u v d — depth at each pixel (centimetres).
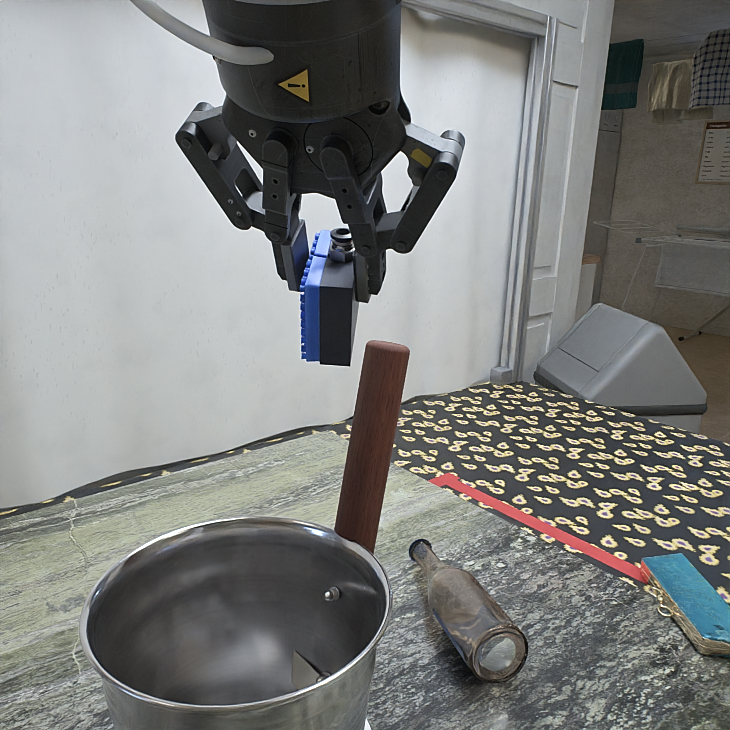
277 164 28.9
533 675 63.9
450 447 117.9
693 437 126.1
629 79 357.2
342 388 127.3
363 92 24.7
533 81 139.2
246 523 52.0
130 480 101.7
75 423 96.6
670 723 58.7
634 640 69.2
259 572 52.9
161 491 98.3
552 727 57.8
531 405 141.4
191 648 51.8
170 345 103.0
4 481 91.4
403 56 118.6
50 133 85.6
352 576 48.8
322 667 52.6
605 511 96.5
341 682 37.6
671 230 565.6
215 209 102.2
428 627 70.3
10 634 67.3
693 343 520.4
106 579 44.2
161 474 104.0
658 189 568.0
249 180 33.6
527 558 83.7
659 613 73.7
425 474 106.8
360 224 31.5
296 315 118.1
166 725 35.3
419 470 108.2
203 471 105.3
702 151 535.9
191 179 98.3
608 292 618.4
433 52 124.2
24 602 72.3
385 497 98.5
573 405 142.2
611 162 582.2
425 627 70.2
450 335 144.5
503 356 156.9
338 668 51.2
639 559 84.4
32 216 86.0
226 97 28.1
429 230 134.9
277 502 96.0
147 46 90.1
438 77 126.2
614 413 138.0
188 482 101.4
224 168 31.5
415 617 71.8
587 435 125.5
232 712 33.6
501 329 158.7
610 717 59.1
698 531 91.7
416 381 144.2
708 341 528.7
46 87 84.1
